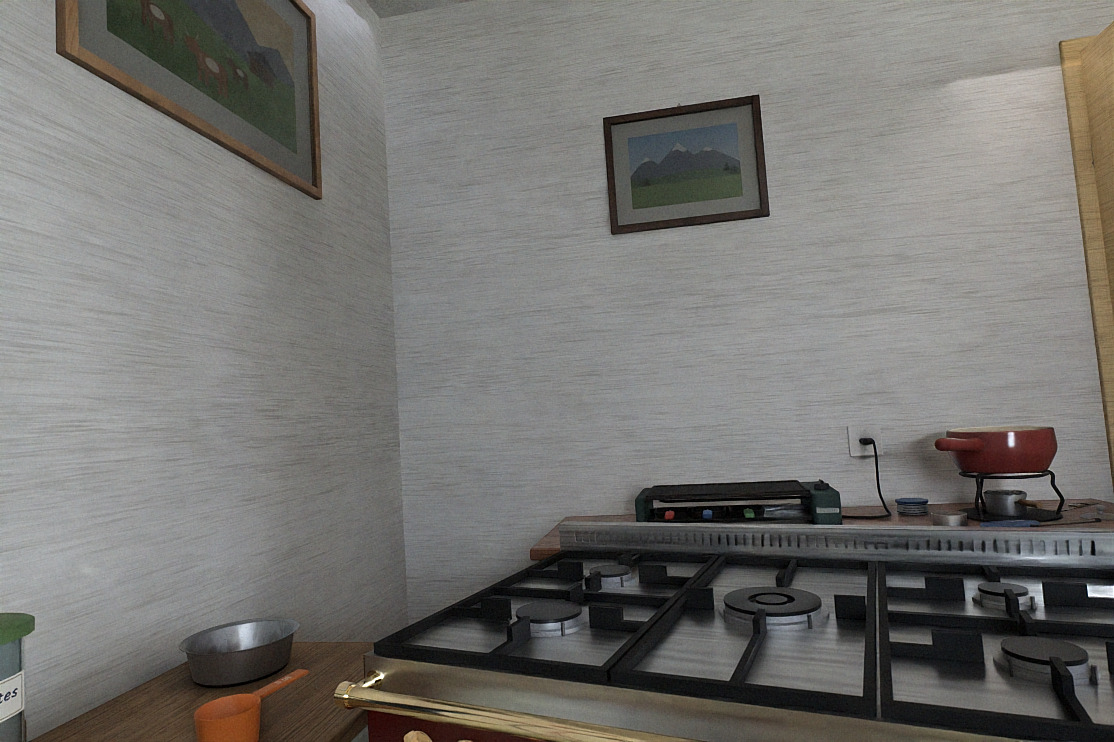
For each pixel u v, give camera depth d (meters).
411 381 2.094
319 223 1.712
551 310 2.018
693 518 1.570
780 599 0.868
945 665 0.671
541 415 2.006
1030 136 1.786
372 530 1.868
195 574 1.196
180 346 1.203
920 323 1.813
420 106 2.142
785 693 0.605
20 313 0.915
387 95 2.167
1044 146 1.778
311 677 1.019
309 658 1.105
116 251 1.080
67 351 0.980
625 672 0.674
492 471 2.026
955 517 1.415
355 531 1.773
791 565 1.072
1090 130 1.728
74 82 1.027
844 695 0.590
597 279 1.996
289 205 1.583
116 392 1.060
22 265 0.923
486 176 2.084
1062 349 1.742
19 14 0.947
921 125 1.842
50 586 0.927
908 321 1.820
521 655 0.776
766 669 0.689
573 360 1.996
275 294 1.501
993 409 1.766
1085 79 1.732
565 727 0.632
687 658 0.734
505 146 2.077
